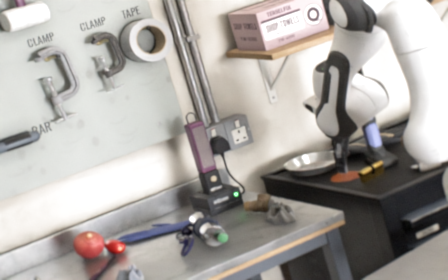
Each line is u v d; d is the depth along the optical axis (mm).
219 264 2758
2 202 3004
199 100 3243
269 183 3299
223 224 3019
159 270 2805
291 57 3417
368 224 3001
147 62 3152
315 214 2943
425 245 2793
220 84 3304
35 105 3002
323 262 3221
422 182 2986
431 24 2494
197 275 2727
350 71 2759
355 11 2544
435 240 2809
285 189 3246
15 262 2996
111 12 3097
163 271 2793
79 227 3079
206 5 3275
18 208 3026
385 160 3160
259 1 3358
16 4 2920
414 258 2733
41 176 3016
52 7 3016
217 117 3277
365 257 3059
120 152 3122
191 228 3043
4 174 2967
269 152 3390
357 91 2880
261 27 3184
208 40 3281
